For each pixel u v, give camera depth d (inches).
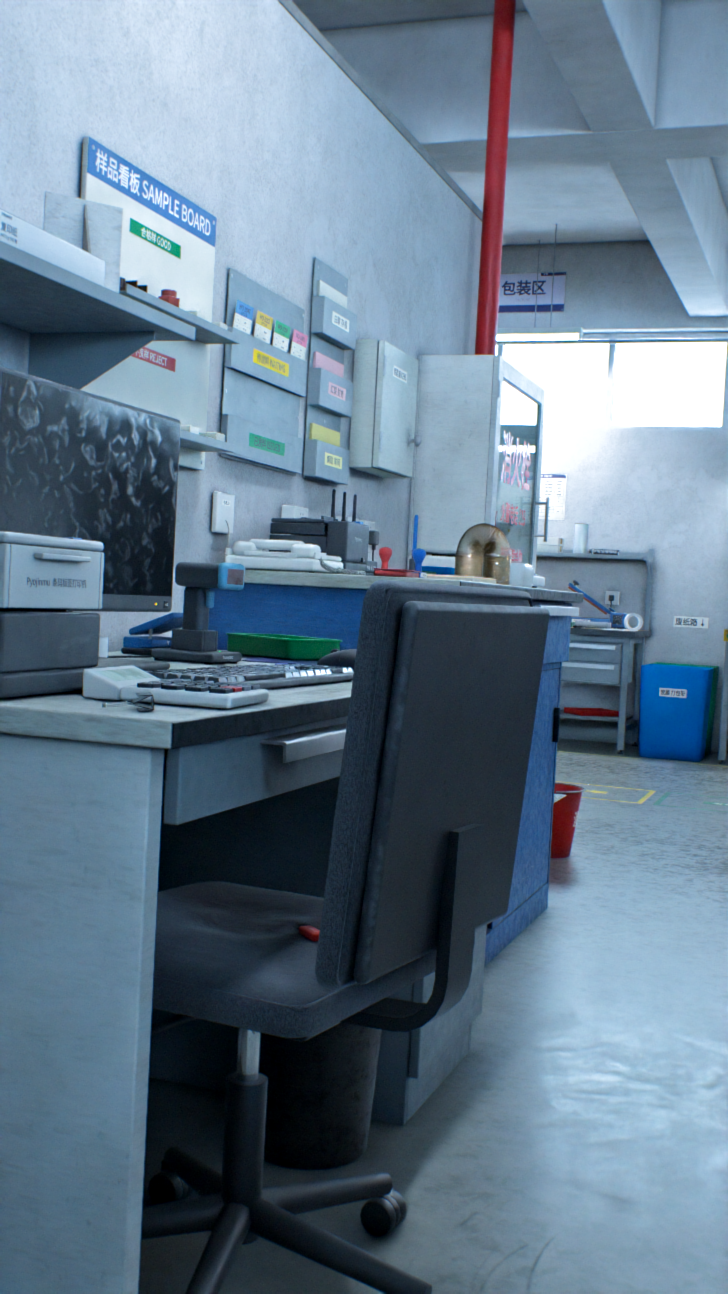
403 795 55.42
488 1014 114.48
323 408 134.19
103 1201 53.24
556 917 151.43
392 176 151.30
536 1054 104.96
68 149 90.81
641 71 195.76
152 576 83.46
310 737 63.72
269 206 121.29
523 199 317.37
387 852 54.90
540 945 138.60
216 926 66.45
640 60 194.39
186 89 105.58
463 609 58.01
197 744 55.53
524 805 141.47
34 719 53.24
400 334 157.26
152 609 83.82
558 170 294.85
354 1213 76.33
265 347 120.41
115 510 78.81
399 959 57.59
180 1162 73.78
